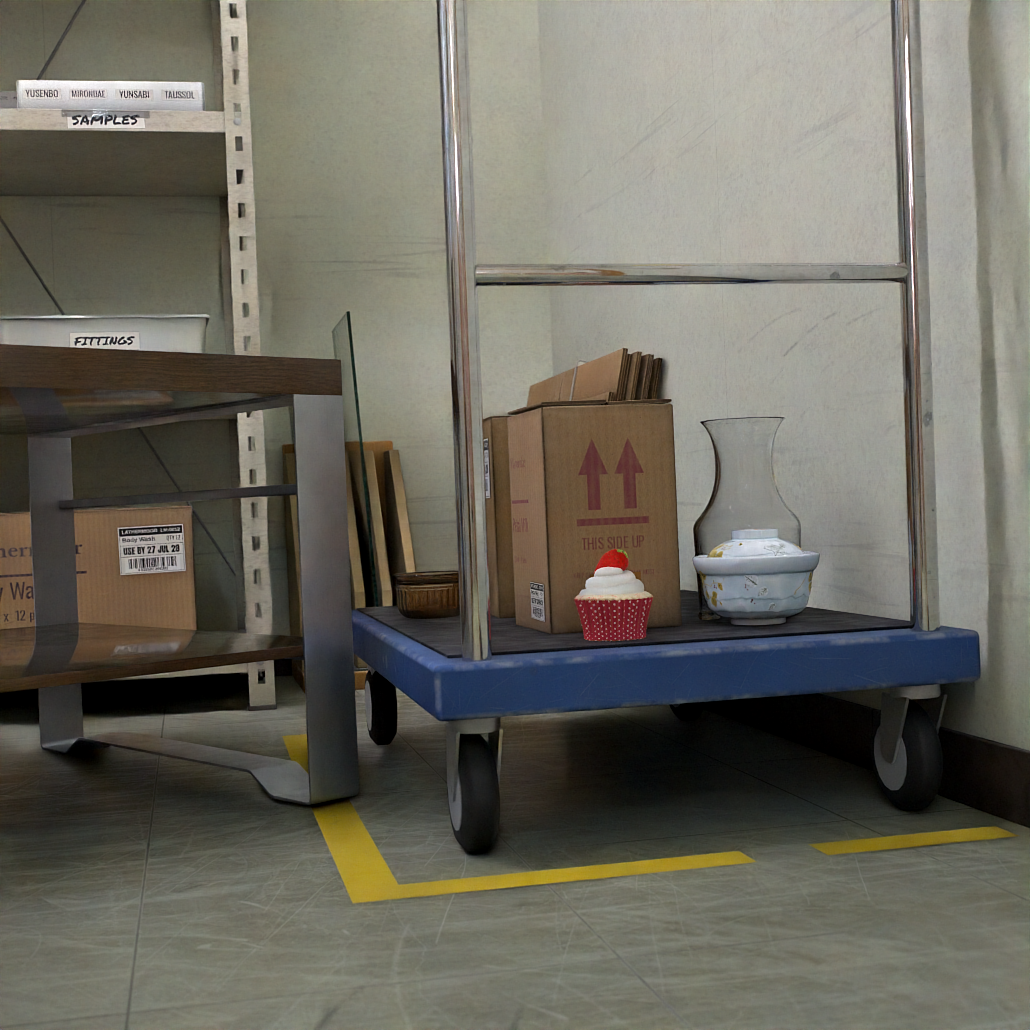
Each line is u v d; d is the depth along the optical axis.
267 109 2.648
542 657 1.185
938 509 1.366
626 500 1.371
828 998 0.834
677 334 2.063
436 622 1.562
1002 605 1.265
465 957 0.939
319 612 1.432
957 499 1.332
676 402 2.079
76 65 2.575
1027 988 0.835
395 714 1.777
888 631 1.280
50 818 1.442
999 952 0.902
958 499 1.330
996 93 1.239
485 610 1.176
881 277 1.253
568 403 1.360
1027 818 1.226
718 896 1.058
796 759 1.594
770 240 1.726
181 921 1.051
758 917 1.001
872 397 1.487
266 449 2.645
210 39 2.626
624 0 2.235
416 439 2.706
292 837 1.312
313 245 2.665
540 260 2.759
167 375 1.324
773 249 1.718
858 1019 0.798
